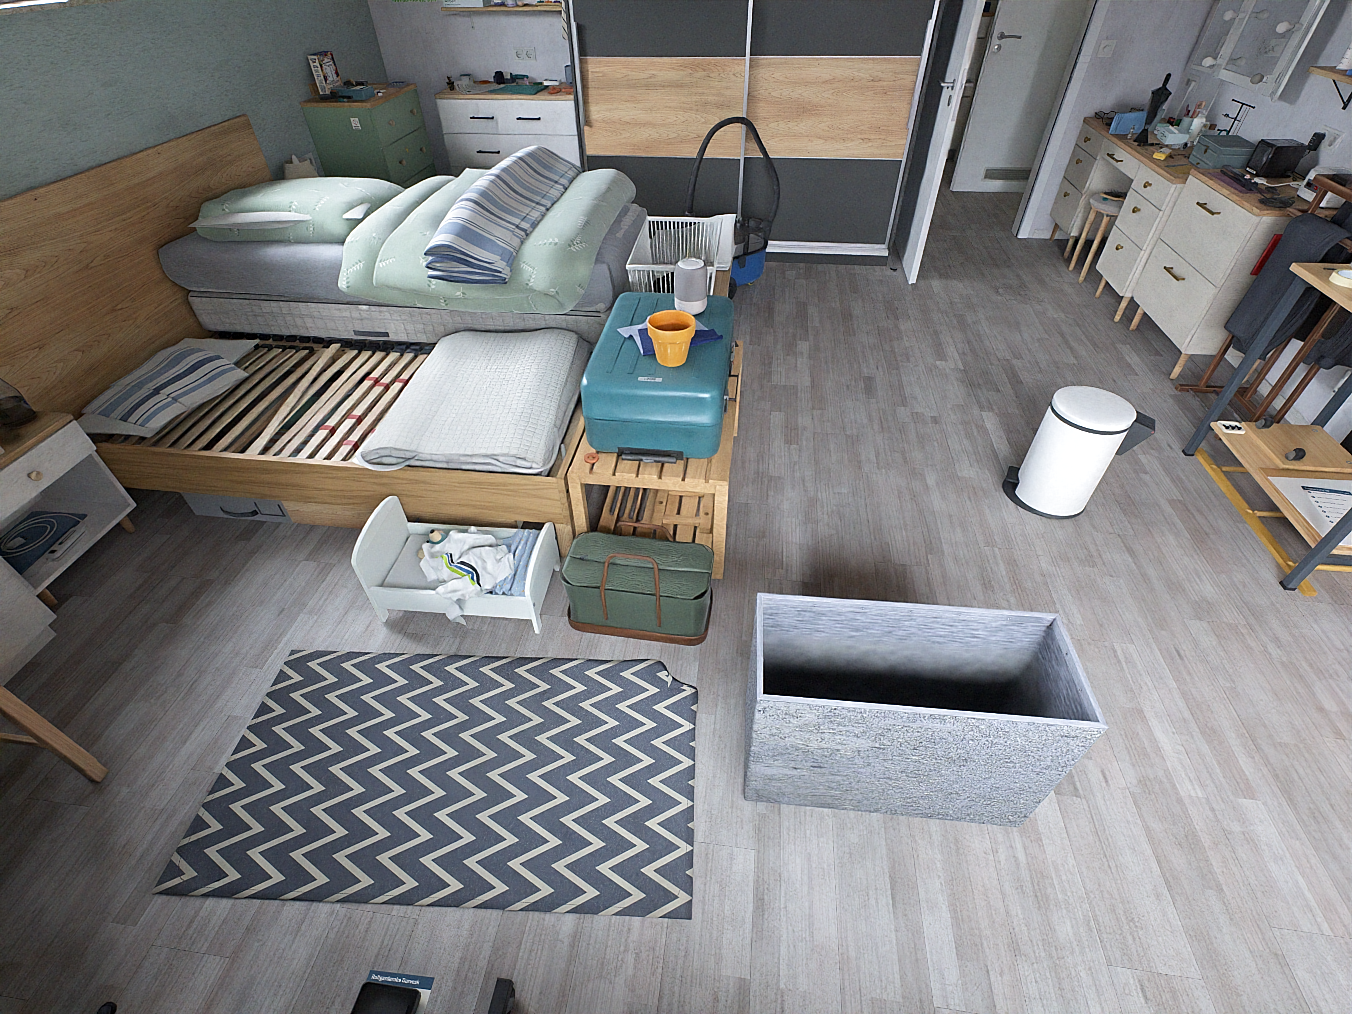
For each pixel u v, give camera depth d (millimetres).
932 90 3837
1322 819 1640
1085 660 1996
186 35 2933
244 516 2488
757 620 1508
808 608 1572
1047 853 1589
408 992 1399
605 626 2054
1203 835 1616
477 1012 1375
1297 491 2275
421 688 1955
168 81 2863
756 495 2590
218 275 2850
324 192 2888
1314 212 2530
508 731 1846
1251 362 2433
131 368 2752
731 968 1425
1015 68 4775
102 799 1726
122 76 2662
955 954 1438
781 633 1647
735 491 2610
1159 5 3694
